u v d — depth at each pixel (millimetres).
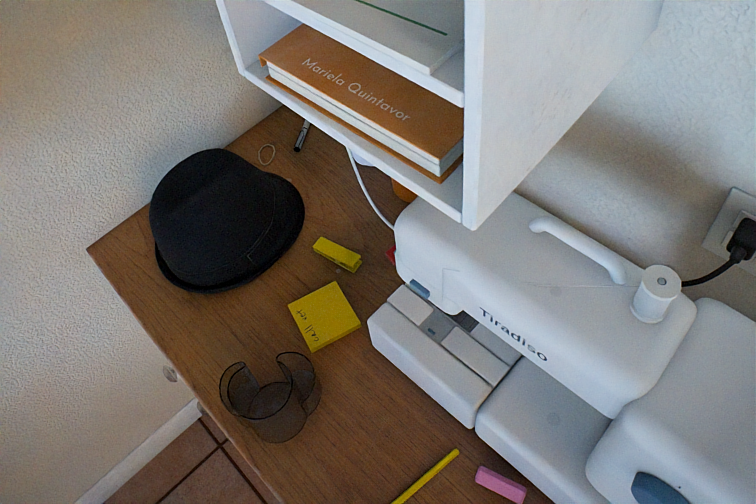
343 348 763
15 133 779
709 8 489
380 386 718
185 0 886
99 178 911
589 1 381
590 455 521
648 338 441
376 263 854
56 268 922
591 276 490
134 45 857
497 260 518
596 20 406
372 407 699
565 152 738
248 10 542
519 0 307
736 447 380
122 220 980
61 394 1049
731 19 479
